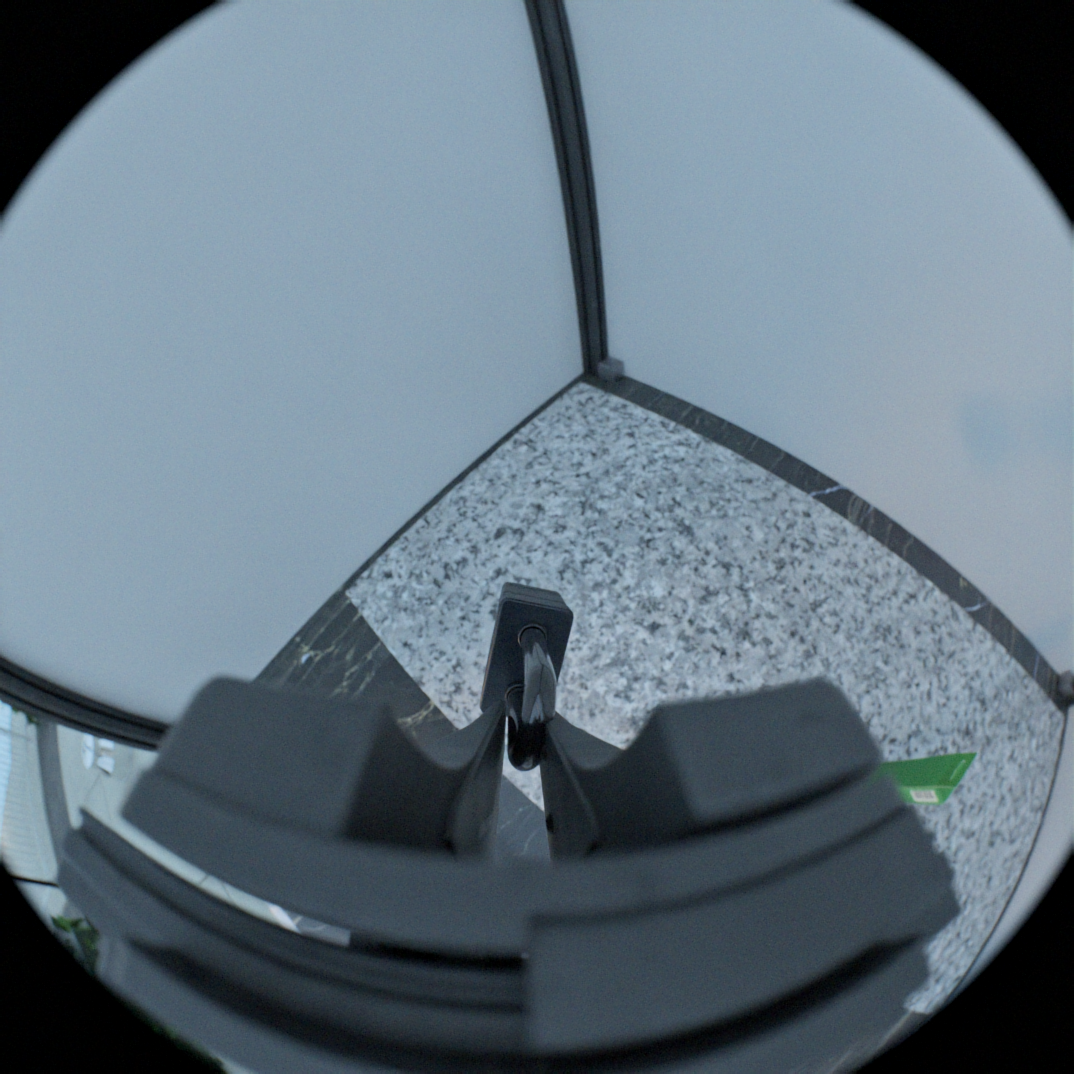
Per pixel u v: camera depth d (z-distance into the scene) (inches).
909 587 15.53
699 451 23.23
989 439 9.43
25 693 5.15
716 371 22.11
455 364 20.19
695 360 22.70
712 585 18.50
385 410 18.51
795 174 9.12
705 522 20.48
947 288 7.33
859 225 8.84
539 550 21.35
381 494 21.39
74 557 8.03
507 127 12.01
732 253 15.05
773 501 20.37
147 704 13.21
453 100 9.38
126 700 11.88
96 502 8.43
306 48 3.75
